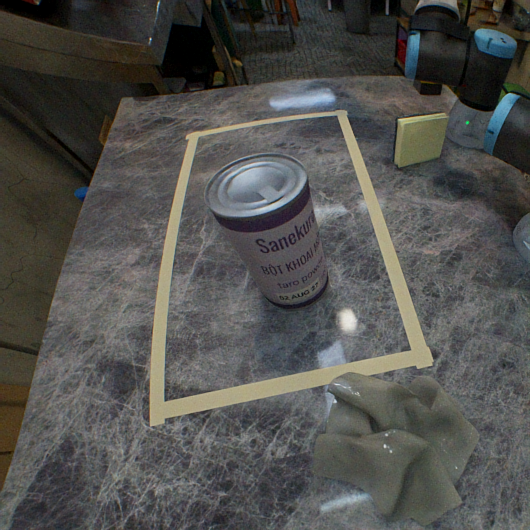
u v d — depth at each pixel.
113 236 0.371
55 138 0.752
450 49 0.369
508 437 0.328
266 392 0.316
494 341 0.372
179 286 0.351
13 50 0.613
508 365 0.362
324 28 2.765
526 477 0.314
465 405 0.337
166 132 0.480
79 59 0.630
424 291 0.387
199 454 0.283
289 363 0.331
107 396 0.289
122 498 0.253
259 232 0.220
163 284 0.350
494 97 0.442
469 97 0.450
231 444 0.292
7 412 0.548
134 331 0.322
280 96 0.559
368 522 0.281
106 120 0.869
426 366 0.349
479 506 0.297
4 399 0.548
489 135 0.312
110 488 0.254
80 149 0.886
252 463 0.288
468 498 0.299
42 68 0.635
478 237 0.437
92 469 0.258
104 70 0.650
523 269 0.424
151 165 0.438
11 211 0.657
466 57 0.377
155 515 0.254
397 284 0.386
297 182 0.224
